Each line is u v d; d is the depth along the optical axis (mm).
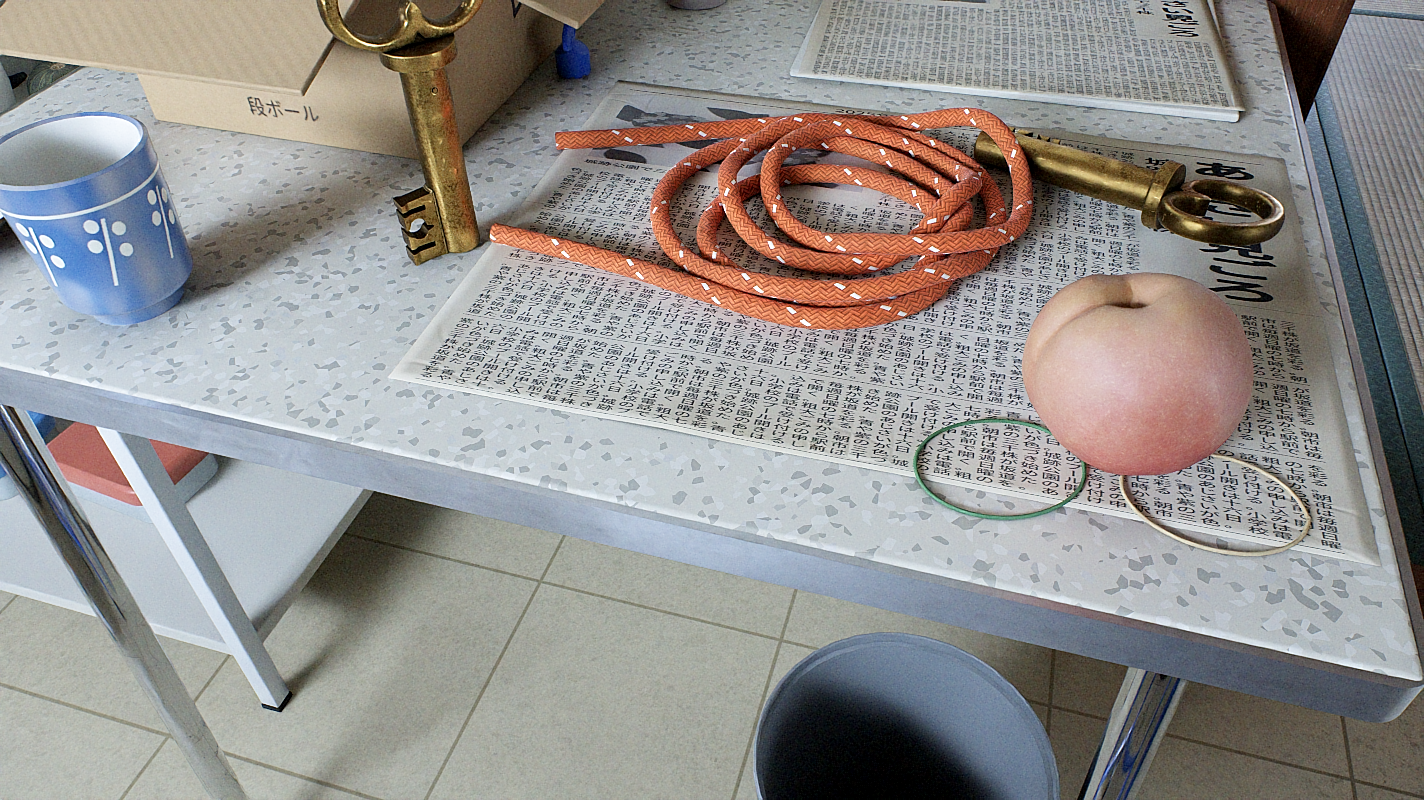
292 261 516
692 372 448
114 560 1116
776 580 392
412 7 439
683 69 670
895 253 487
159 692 798
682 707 1110
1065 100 625
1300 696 350
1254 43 688
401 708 1113
